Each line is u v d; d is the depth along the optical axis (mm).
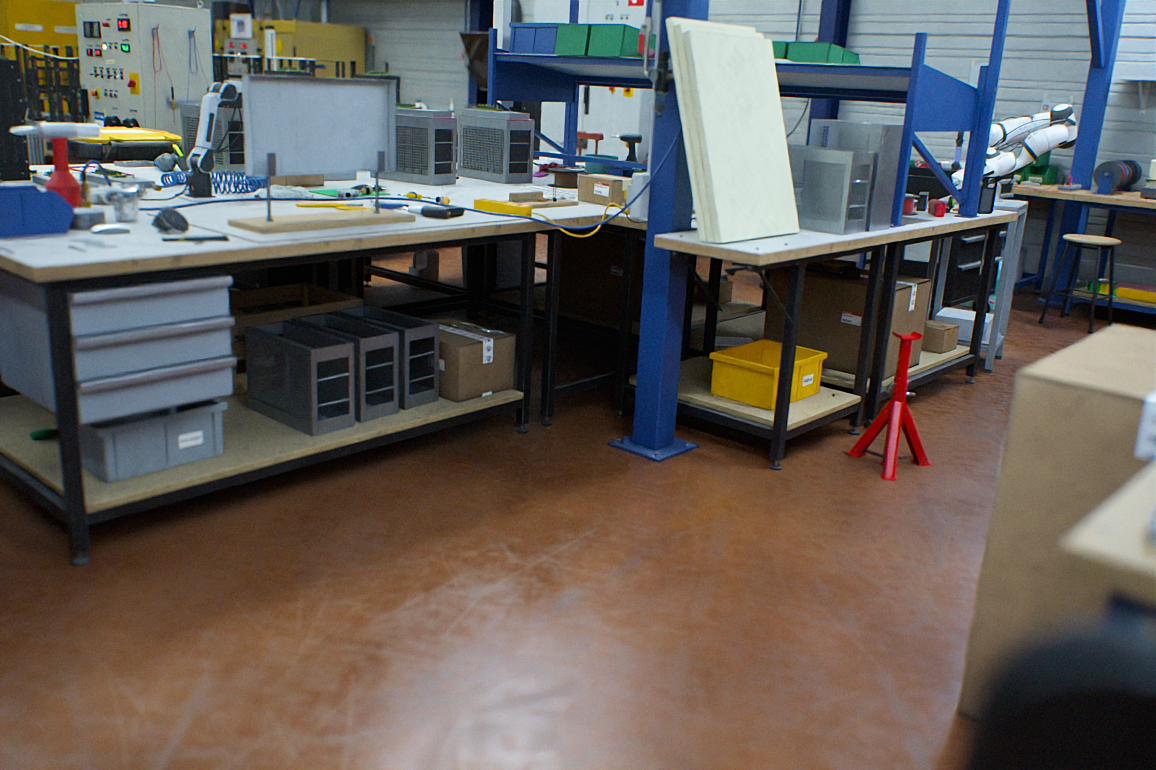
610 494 3539
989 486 3789
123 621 2590
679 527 3304
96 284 2723
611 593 2857
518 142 5011
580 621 2701
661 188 3704
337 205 3825
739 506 3493
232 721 2220
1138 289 7028
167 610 2652
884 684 2484
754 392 4012
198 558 2937
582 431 4156
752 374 4004
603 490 3570
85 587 2746
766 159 3668
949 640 2701
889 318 4256
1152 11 6866
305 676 2397
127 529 3094
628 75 5582
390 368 3710
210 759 2096
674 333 3860
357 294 4679
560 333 5728
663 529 3283
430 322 3812
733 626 2716
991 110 4467
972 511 3552
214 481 3120
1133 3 6932
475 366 3902
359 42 12231
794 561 3107
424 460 3761
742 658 2566
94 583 2769
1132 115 7055
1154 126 6978
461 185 4854
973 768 681
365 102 3463
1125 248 7232
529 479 3634
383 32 12181
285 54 11728
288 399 3506
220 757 2104
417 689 2369
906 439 3969
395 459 3757
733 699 2392
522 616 2712
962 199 4569
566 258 5548
